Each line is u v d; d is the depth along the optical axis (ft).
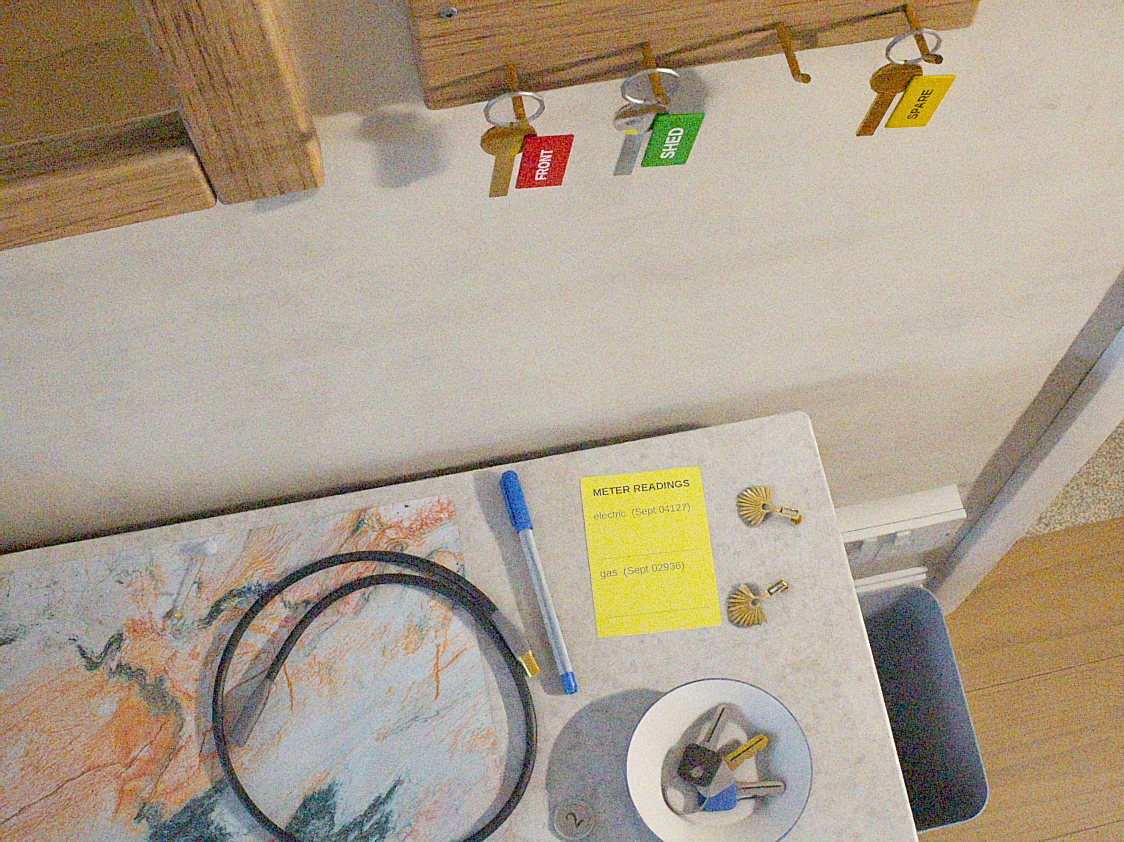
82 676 2.870
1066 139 2.315
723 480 2.995
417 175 2.081
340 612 2.909
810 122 2.137
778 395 3.143
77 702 2.849
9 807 2.766
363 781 2.773
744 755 2.719
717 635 2.868
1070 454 3.799
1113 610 5.491
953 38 1.990
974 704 5.374
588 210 2.264
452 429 2.981
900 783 2.737
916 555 4.713
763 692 2.738
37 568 2.964
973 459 3.852
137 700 2.848
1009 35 2.004
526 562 2.941
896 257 2.616
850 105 2.112
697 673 2.839
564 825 2.725
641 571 2.924
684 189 2.257
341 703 2.836
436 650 2.872
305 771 2.784
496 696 2.836
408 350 2.605
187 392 2.593
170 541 2.983
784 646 2.854
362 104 1.896
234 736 2.785
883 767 2.751
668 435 3.040
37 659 2.887
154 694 2.852
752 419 3.048
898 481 3.902
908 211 2.457
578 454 3.029
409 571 2.938
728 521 2.960
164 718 2.833
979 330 3.013
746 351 2.889
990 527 4.349
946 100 2.142
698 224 2.370
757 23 1.808
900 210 2.449
